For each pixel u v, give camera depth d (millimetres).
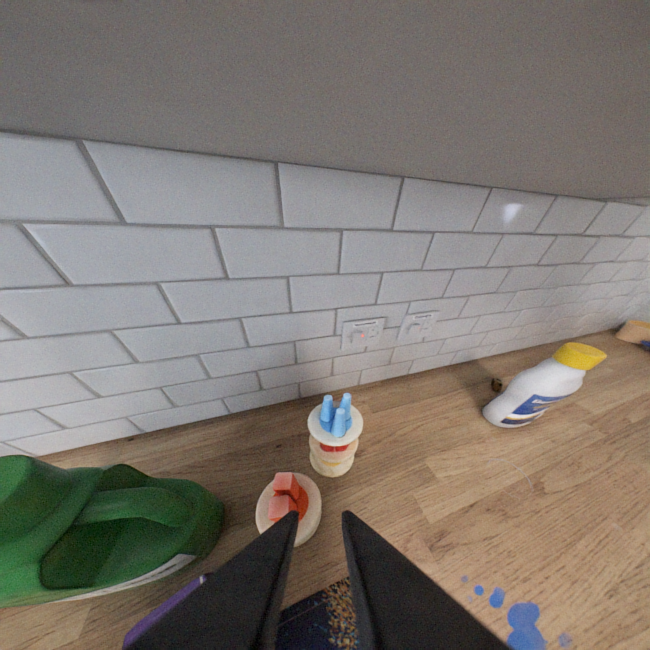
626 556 283
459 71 76
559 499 339
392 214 286
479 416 479
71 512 156
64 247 204
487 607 241
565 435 444
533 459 395
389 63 74
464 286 428
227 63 77
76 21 62
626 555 284
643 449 422
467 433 439
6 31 67
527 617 235
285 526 100
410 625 51
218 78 86
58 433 346
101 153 175
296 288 311
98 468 187
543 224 385
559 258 467
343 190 248
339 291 339
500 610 239
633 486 360
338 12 56
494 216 340
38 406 304
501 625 230
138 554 196
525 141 137
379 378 561
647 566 275
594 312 735
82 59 78
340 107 105
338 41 65
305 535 238
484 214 331
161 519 194
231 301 293
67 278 222
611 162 173
